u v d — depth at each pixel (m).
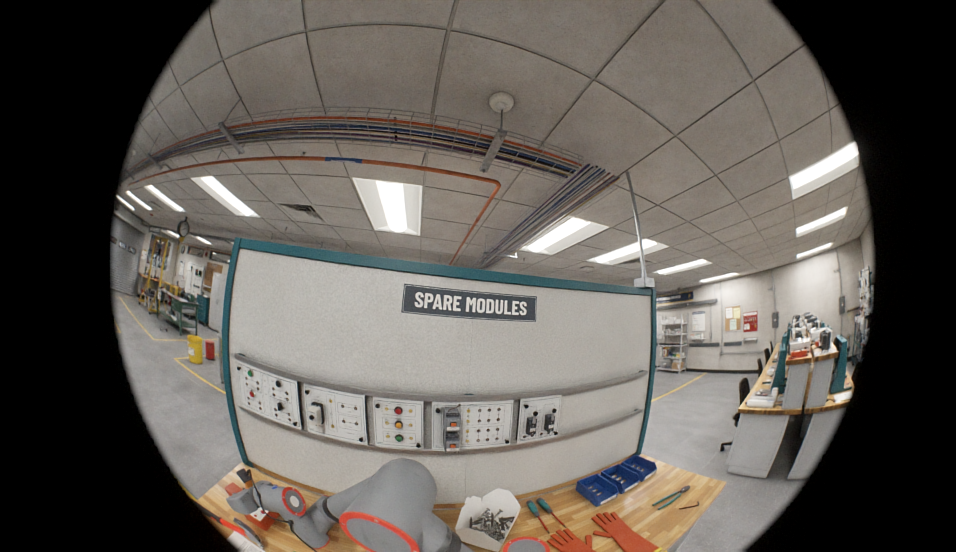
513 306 0.865
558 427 0.808
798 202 0.776
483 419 0.706
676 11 0.269
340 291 0.688
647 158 1.131
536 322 0.880
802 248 1.492
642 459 0.771
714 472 0.860
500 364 0.802
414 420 0.639
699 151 0.924
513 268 4.234
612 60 0.601
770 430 0.539
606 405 0.897
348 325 0.674
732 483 0.544
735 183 1.044
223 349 0.441
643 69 0.592
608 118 0.917
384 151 1.259
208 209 1.593
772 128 0.452
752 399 0.926
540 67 0.709
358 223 2.418
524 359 0.833
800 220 0.964
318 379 0.592
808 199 0.639
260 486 0.157
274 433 0.454
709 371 4.238
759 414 0.753
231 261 0.528
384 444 0.583
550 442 0.782
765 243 1.802
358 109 0.898
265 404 0.459
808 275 1.676
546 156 1.025
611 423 0.846
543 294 0.914
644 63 0.562
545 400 0.788
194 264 3.456
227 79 0.337
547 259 3.516
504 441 0.705
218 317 3.497
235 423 0.368
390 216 2.269
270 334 0.560
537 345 0.860
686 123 0.778
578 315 0.944
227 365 0.433
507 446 0.700
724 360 3.864
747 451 0.663
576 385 0.873
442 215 2.191
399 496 0.198
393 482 0.225
